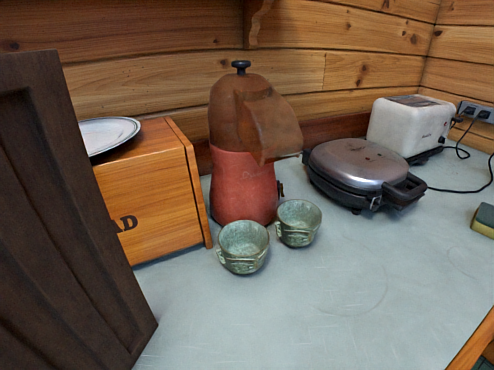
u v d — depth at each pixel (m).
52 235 0.165
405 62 0.886
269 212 0.471
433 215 0.517
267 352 0.287
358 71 0.785
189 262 0.413
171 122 0.480
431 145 0.722
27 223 0.138
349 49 0.725
